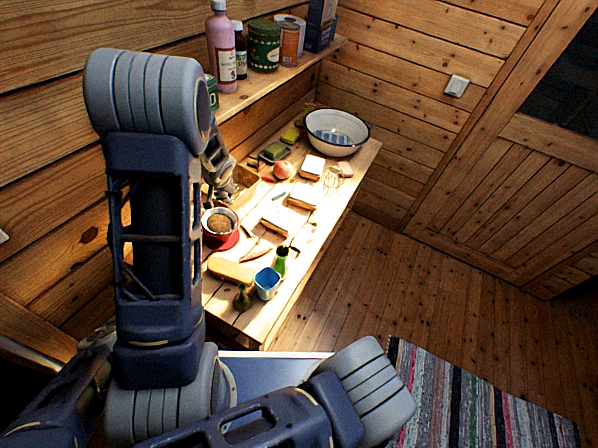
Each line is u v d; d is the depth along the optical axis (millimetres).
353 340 1514
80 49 508
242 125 1100
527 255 1738
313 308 1593
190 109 262
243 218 1016
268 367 544
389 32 1288
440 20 1180
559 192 1422
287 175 1146
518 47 1123
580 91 2596
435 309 1717
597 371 1629
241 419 485
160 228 294
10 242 546
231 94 760
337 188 1143
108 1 514
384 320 1617
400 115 1511
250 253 902
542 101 2908
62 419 289
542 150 1328
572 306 1904
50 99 501
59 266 663
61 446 256
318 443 291
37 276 626
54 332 720
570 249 1583
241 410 305
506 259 1830
